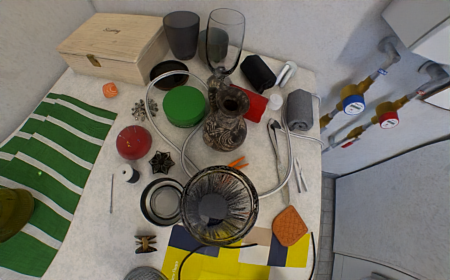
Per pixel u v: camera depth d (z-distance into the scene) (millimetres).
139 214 249
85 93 329
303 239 264
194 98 316
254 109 310
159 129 318
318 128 372
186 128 327
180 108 302
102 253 210
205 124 270
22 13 247
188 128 327
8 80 249
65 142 272
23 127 268
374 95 467
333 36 351
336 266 943
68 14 315
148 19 345
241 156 317
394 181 706
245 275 230
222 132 255
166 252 230
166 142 309
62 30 314
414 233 536
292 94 352
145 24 335
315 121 380
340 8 287
